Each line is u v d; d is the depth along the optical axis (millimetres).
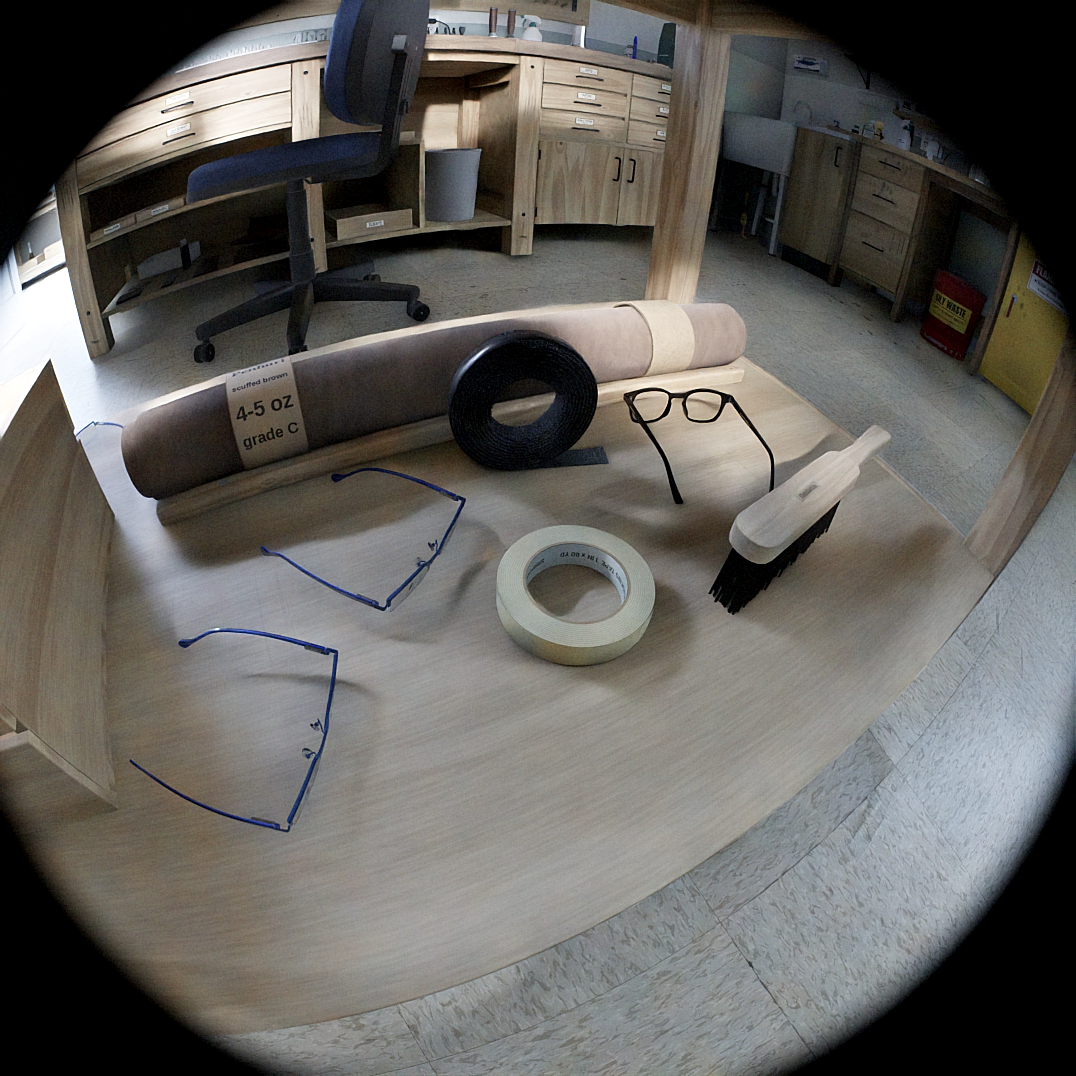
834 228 1993
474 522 465
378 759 308
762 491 522
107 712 295
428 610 395
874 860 409
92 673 293
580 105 1444
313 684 342
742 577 396
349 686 344
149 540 426
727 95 2124
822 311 1757
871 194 1690
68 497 328
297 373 464
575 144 1564
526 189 1635
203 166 769
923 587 434
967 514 868
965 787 452
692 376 652
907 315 2138
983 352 1543
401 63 764
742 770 310
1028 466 376
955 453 1059
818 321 1637
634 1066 278
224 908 219
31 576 235
